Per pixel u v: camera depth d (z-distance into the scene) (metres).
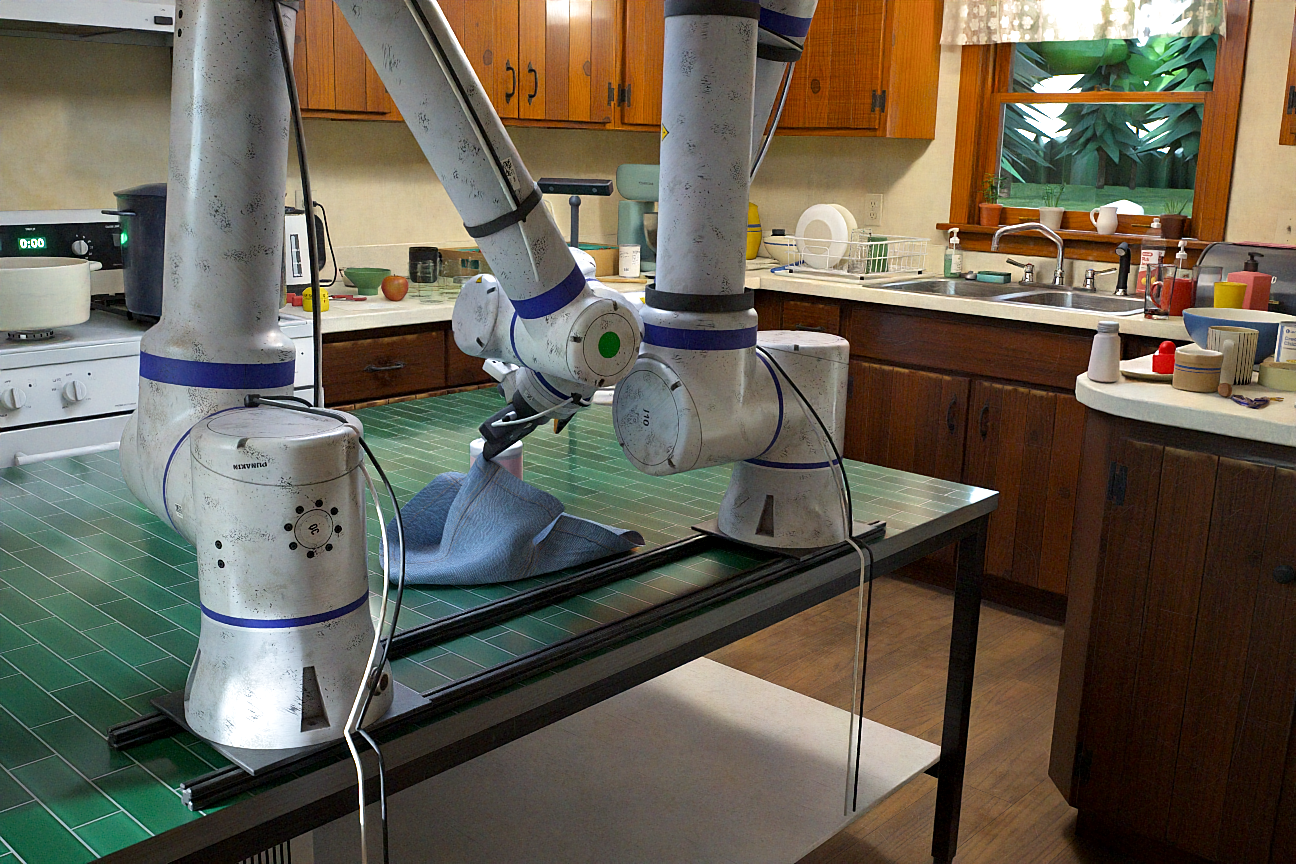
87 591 1.532
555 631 1.448
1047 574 3.392
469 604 1.526
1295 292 3.113
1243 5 3.356
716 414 1.544
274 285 1.250
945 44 4.025
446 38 1.171
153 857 0.998
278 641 1.093
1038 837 2.367
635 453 1.600
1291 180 3.356
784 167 4.557
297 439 1.065
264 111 1.195
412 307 2.970
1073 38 3.689
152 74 3.013
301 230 3.116
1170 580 2.076
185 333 1.203
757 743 2.247
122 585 1.557
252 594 1.081
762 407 1.597
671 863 1.858
